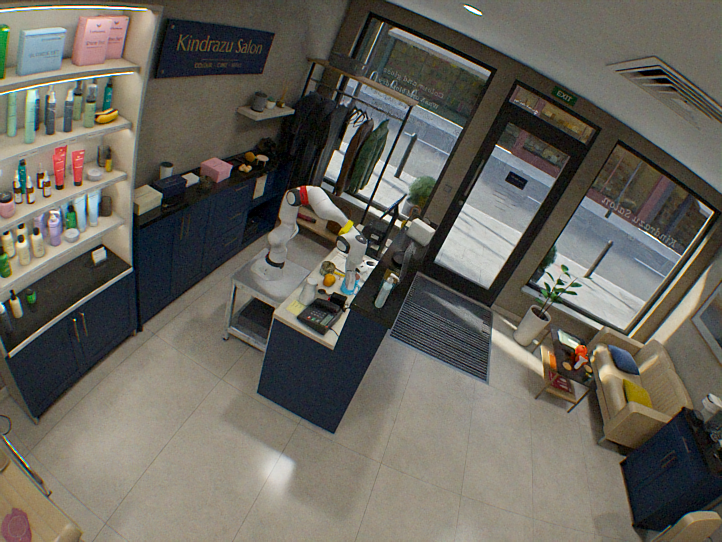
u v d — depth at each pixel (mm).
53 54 850
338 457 2142
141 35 1228
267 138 3181
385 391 2780
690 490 2192
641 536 2402
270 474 1840
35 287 1279
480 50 3384
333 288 2327
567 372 3290
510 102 3557
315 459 2058
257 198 3270
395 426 2543
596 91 2439
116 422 1561
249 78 2548
